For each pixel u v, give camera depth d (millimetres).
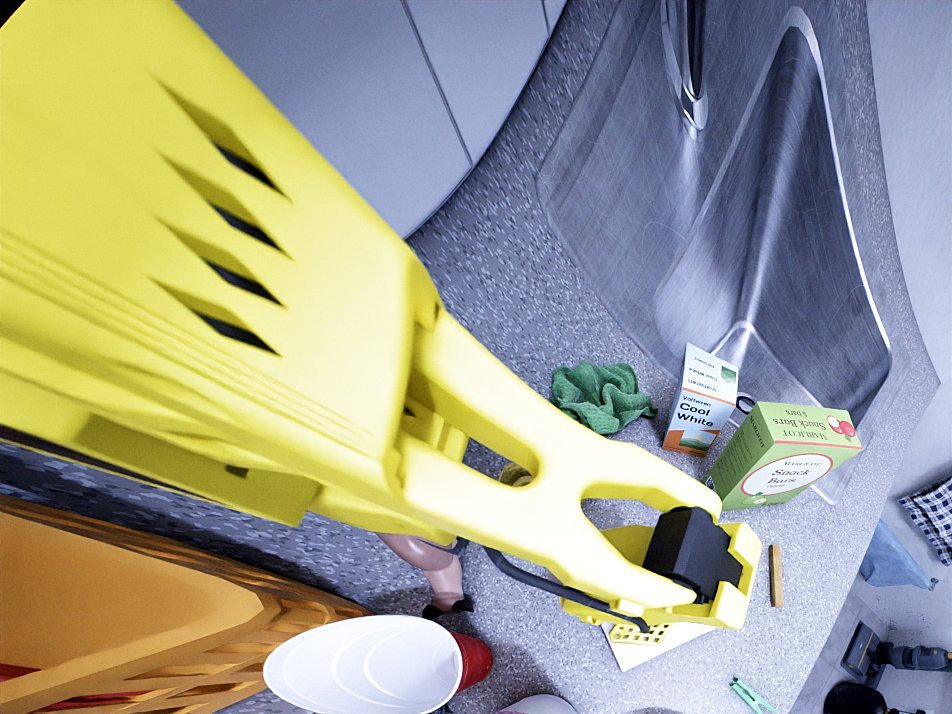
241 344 51
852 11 463
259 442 58
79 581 224
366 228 58
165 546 218
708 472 355
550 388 308
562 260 319
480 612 287
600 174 336
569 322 317
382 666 204
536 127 319
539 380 304
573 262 322
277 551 241
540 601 314
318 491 98
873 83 483
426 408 77
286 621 206
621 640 319
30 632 221
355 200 58
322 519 248
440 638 241
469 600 259
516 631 304
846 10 459
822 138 461
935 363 586
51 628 222
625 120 348
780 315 568
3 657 220
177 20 54
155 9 53
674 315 401
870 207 496
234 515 238
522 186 311
